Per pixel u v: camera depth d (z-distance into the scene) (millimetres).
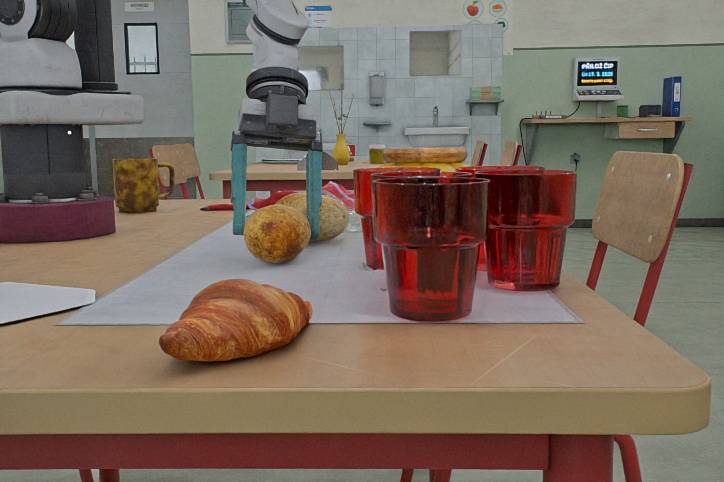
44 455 463
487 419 400
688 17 6006
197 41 6205
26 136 983
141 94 6634
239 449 459
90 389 406
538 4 6045
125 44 6583
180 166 3165
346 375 421
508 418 399
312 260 801
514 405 398
